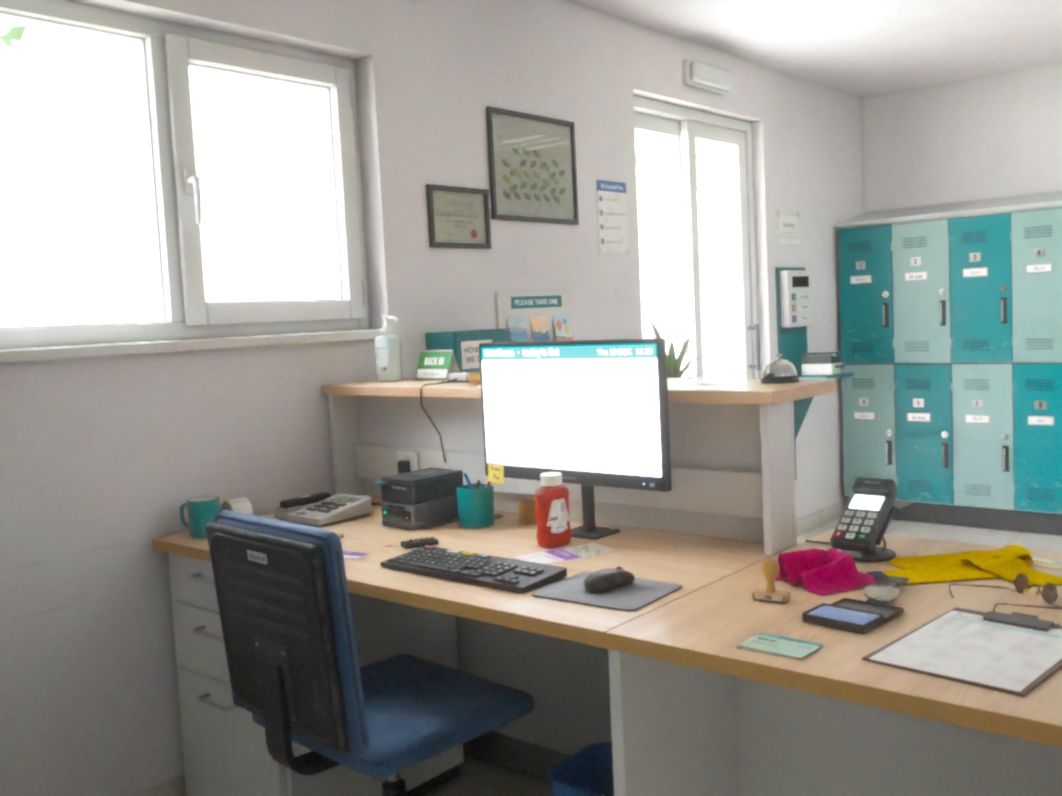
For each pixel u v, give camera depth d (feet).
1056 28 15.512
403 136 10.829
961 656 4.804
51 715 8.042
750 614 5.673
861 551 6.570
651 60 14.425
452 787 9.007
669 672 6.000
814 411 18.651
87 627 8.256
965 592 5.890
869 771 6.069
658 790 5.924
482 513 8.363
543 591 6.307
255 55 9.651
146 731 8.661
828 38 15.438
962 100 18.879
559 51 12.834
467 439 9.260
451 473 8.713
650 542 7.550
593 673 8.538
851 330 19.042
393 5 10.699
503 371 8.076
